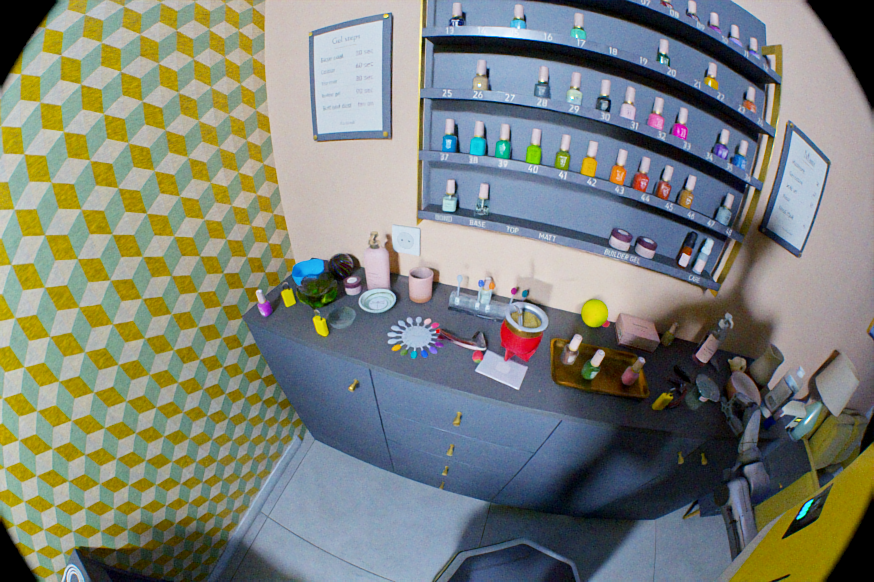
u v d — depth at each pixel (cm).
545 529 89.8
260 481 91.3
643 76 32.9
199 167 49.6
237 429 79.0
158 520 40.3
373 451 94.1
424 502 102.3
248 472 84.3
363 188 71.3
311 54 49.0
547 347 61.8
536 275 70.6
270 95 59.8
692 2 14.4
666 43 23.9
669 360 57.2
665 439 43.6
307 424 103.4
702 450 42.0
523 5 32.4
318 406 84.5
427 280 69.7
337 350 59.3
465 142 55.1
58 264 19.9
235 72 46.3
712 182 38.0
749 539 13.7
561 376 54.5
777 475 34.8
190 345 58.8
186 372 57.9
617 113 40.1
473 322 68.2
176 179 44.5
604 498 68.9
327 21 43.6
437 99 49.5
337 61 49.2
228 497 72.5
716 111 28.8
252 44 45.7
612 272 62.2
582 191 52.8
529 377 55.0
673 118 35.1
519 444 59.3
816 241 25.6
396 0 38.2
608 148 45.2
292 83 56.4
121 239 34.6
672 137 32.8
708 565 49.4
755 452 25.4
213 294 64.7
